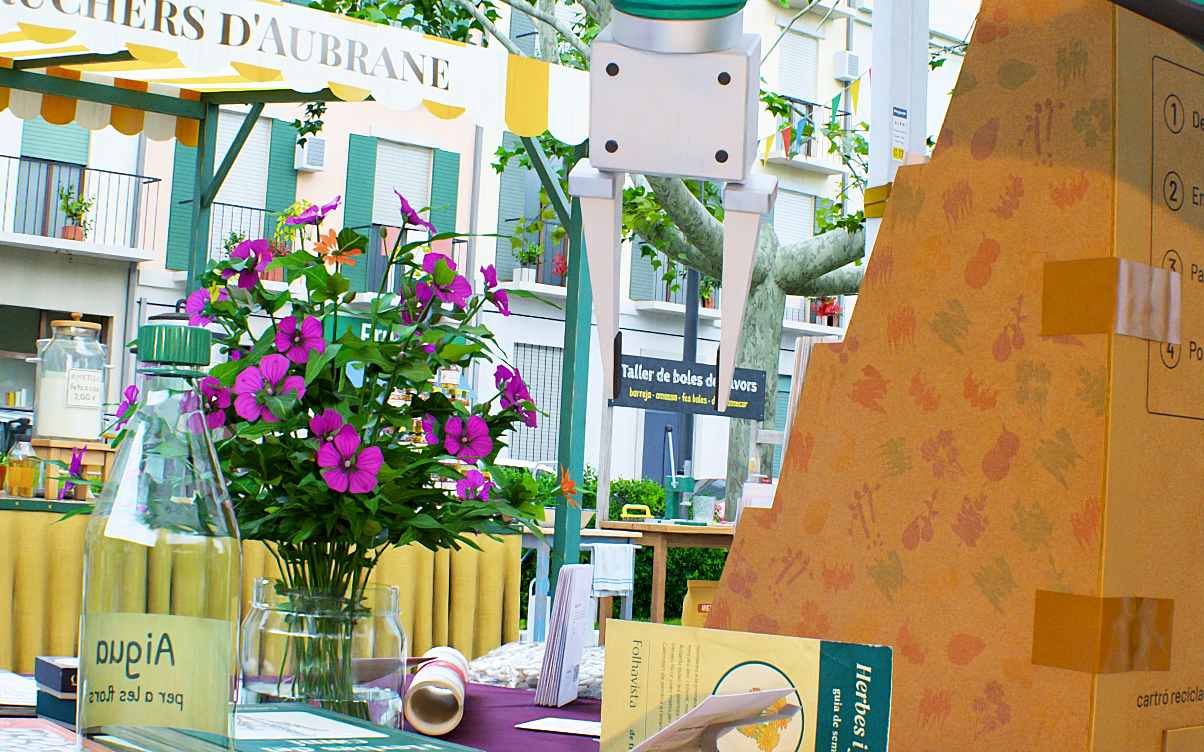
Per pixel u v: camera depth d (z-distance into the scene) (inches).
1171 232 49.72
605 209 36.08
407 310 51.59
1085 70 48.65
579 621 64.09
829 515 54.16
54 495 192.81
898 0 119.98
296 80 202.59
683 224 577.53
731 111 34.37
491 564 224.61
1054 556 48.24
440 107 215.01
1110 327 47.50
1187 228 50.28
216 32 196.31
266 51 199.75
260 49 199.26
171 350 32.53
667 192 567.83
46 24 182.79
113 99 296.00
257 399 44.39
